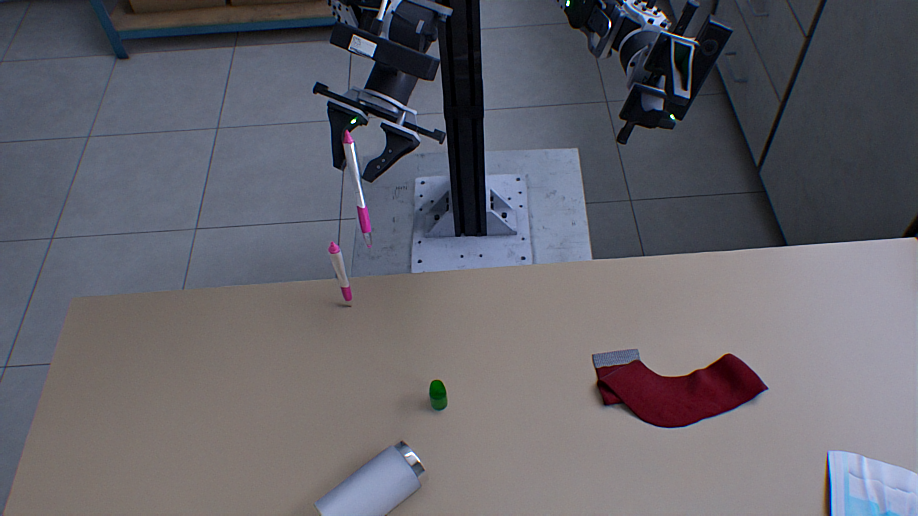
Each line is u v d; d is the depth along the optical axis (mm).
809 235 1716
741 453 920
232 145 2314
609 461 923
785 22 1770
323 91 949
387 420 971
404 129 911
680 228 2027
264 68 2530
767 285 1064
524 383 992
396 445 893
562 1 1070
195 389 1014
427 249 1423
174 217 2149
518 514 890
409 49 854
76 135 2379
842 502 868
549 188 1511
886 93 1375
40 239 2127
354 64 2517
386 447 949
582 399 974
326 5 2523
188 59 2580
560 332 1036
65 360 1052
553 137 2260
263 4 2545
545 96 2371
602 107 2327
